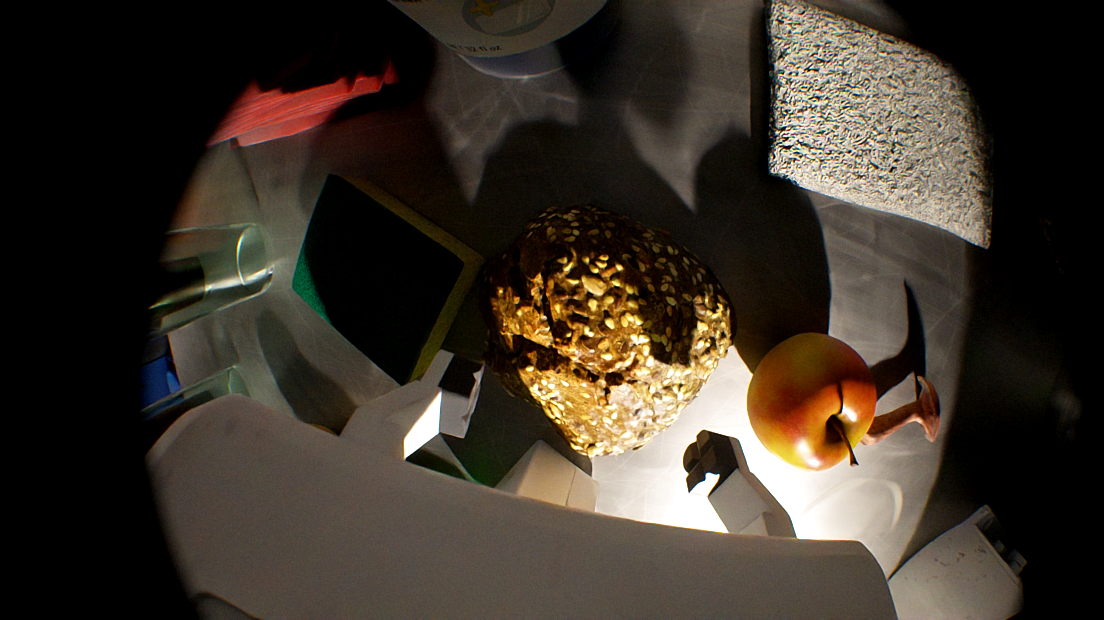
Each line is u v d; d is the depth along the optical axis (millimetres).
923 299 141
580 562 57
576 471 188
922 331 148
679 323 130
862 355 159
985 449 171
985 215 102
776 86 102
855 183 117
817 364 118
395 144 134
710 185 137
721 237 146
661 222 146
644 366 133
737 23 98
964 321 140
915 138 99
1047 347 129
